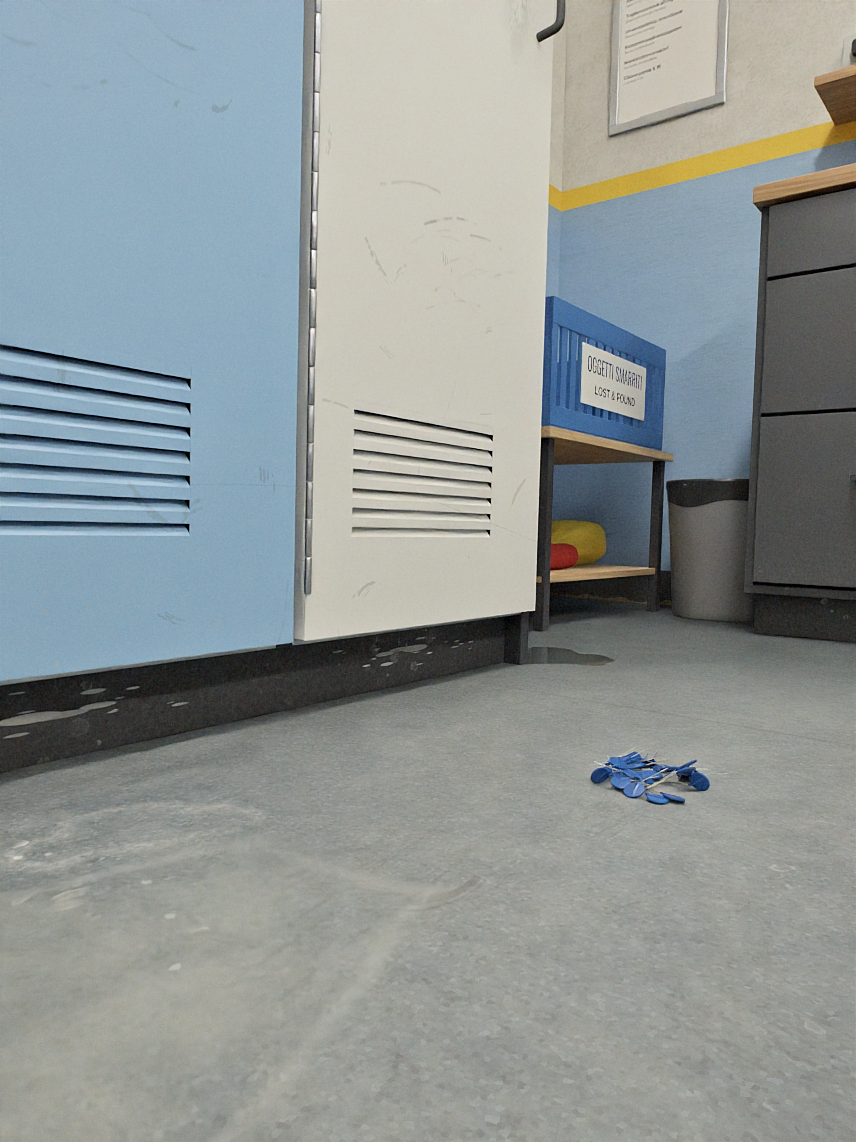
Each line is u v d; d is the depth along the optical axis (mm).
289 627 843
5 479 607
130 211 675
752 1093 307
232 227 757
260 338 791
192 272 726
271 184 791
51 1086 301
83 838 536
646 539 2363
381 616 957
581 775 701
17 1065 312
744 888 485
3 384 605
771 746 811
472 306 1067
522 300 1162
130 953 396
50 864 494
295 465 837
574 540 2053
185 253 719
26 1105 291
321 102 836
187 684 807
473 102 1043
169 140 700
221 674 840
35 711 687
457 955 402
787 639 1637
